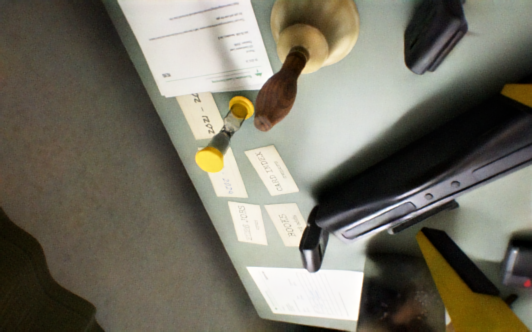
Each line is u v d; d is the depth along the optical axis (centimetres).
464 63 35.4
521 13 31.6
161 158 55.2
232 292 73.9
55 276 39.5
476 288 12.3
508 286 49.3
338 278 61.9
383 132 42.5
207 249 66.0
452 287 13.0
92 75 44.2
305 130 45.3
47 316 31.0
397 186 39.4
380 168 44.0
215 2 38.1
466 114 37.9
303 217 55.1
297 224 56.4
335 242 56.6
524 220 44.6
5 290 26.9
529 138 33.6
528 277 47.0
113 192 46.8
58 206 39.9
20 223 36.2
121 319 47.7
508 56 33.9
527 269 46.0
